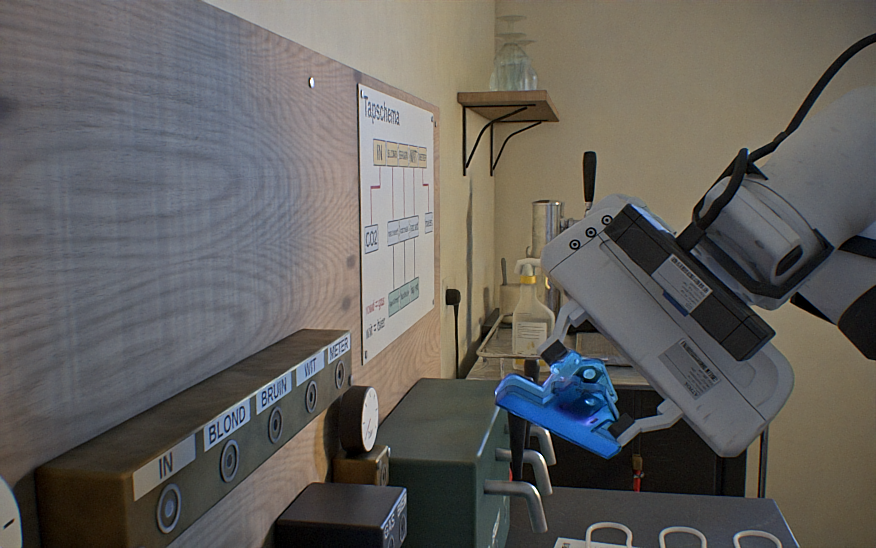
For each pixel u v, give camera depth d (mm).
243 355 607
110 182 436
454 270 1947
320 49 974
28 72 369
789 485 2657
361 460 810
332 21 1016
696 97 2580
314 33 952
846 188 584
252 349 623
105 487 368
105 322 434
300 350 630
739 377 584
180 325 513
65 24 394
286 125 685
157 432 428
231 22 579
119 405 447
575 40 2626
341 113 834
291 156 698
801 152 600
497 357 1821
